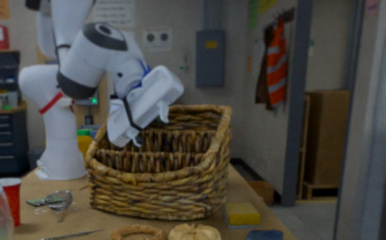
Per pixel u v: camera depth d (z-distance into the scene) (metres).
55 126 1.557
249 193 1.346
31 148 6.616
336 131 4.358
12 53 6.187
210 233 0.918
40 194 1.410
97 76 1.042
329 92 4.247
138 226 1.015
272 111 4.674
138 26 6.012
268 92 4.443
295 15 3.858
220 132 1.097
